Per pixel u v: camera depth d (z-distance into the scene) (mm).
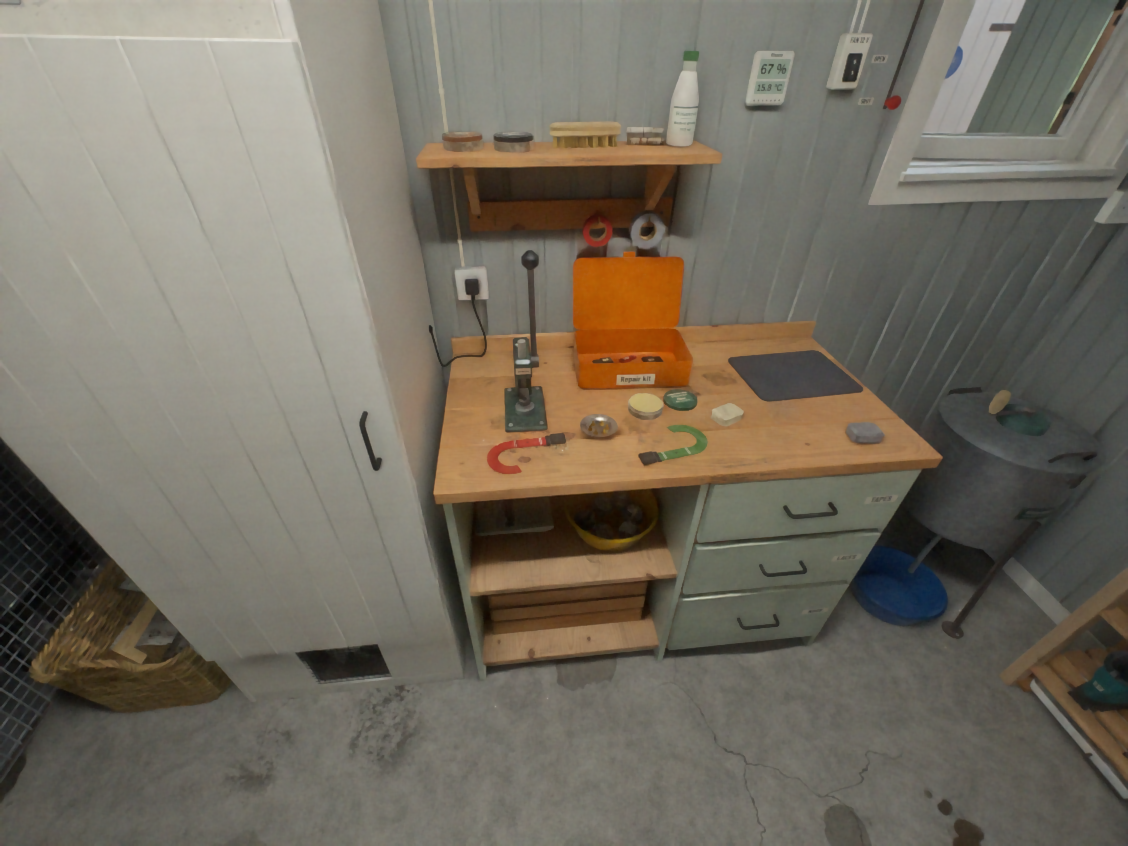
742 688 1514
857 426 1121
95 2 526
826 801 1290
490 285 1345
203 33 550
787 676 1544
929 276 1474
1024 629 1676
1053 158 1382
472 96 1078
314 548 1063
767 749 1384
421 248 1265
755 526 1166
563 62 1058
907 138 1221
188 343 750
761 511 1133
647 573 1293
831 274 1436
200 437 856
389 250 917
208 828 1242
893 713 1461
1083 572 1606
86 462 863
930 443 1501
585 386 1275
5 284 671
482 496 1003
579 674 1544
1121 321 1466
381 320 831
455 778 1325
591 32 1032
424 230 1239
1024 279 1516
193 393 802
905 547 1947
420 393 1124
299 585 1135
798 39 1079
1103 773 1304
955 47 1121
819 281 1444
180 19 541
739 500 1101
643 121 1149
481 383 1309
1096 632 1581
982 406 1473
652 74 1094
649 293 1353
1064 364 1622
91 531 964
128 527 968
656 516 1333
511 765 1349
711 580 1289
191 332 739
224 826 1245
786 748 1386
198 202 635
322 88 624
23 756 1367
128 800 1288
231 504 959
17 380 757
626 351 1431
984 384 1767
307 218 659
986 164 1336
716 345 1483
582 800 1288
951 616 1712
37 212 623
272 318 739
